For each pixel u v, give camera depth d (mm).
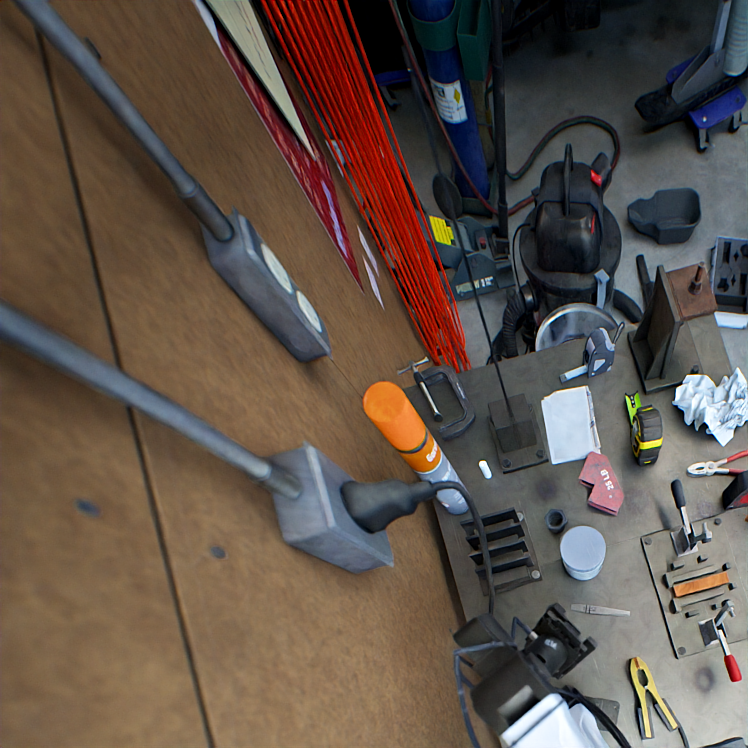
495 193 1563
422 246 987
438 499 606
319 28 604
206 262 306
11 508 151
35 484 160
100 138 241
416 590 547
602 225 1075
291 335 378
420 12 1097
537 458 649
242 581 251
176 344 253
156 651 188
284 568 293
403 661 444
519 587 649
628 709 638
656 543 643
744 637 634
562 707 286
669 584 620
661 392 663
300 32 637
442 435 646
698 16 1618
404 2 1261
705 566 641
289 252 458
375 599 420
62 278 195
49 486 165
